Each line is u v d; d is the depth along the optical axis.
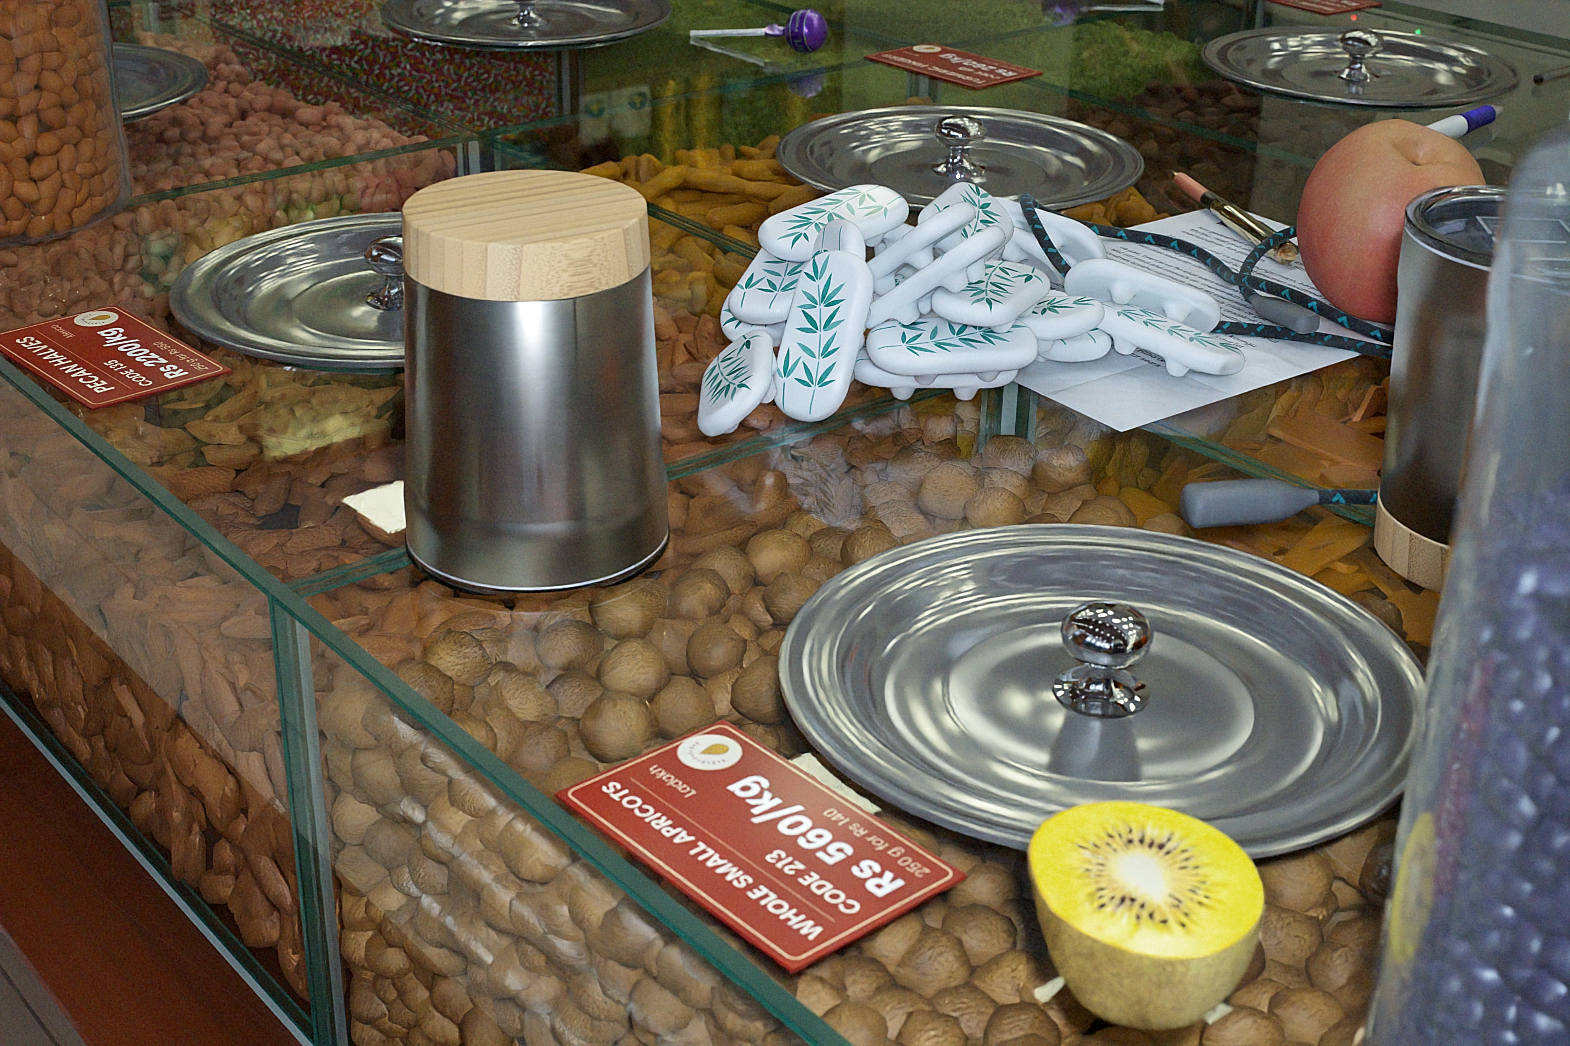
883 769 0.558
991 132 1.139
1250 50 1.308
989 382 0.781
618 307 0.619
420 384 0.630
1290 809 0.544
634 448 0.641
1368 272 0.839
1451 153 0.848
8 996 0.825
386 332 0.863
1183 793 0.567
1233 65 1.255
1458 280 0.612
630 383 0.632
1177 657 0.632
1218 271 0.914
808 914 0.501
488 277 0.601
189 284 0.885
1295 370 0.822
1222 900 0.453
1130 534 0.685
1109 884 0.457
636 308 0.627
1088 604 0.602
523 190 0.643
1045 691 0.610
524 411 0.617
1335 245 0.844
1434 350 0.628
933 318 0.786
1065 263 0.864
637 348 0.632
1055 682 0.612
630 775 0.554
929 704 0.606
